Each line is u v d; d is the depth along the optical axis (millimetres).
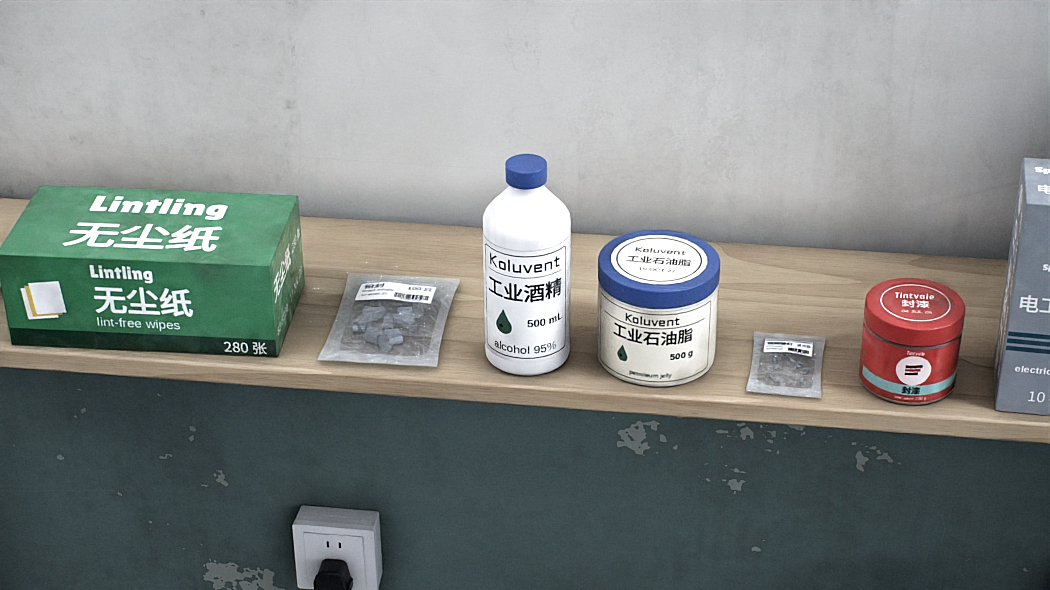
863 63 1674
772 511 1943
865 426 1548
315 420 1963
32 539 2103
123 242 1600
